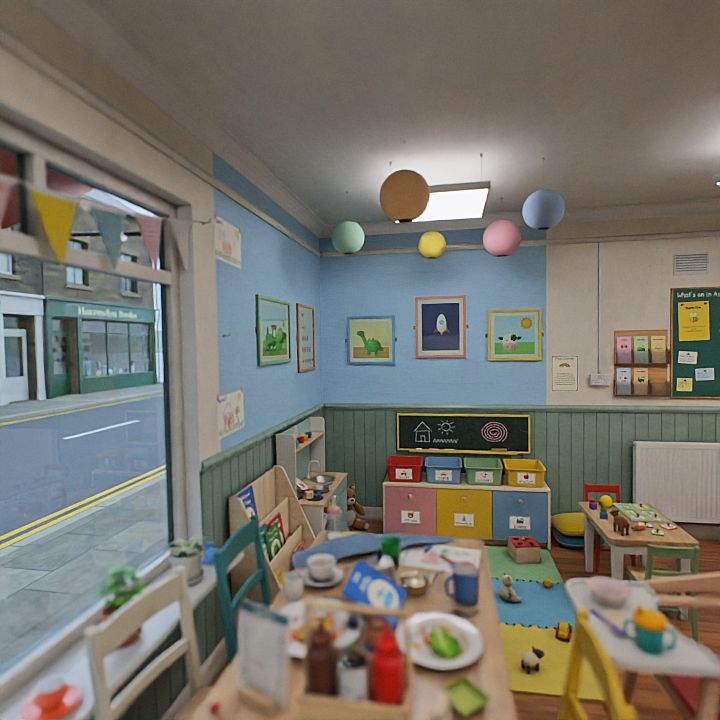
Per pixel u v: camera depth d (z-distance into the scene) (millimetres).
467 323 3904
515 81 1848
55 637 1439
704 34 1581
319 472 3664
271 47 1611
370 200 3350
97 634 1201
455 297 3895
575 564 3252
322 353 4151
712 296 3544
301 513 2901
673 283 3601
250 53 1642
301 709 1009
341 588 1566
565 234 3732
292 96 1931
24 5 1250
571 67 1759
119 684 1327
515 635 2462
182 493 2096
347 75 1787
